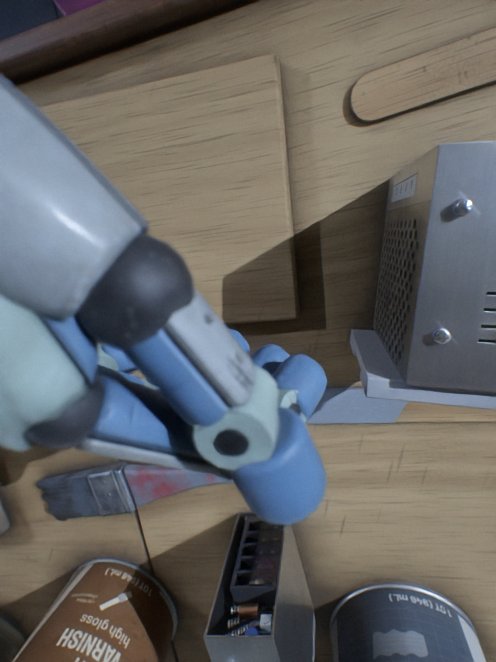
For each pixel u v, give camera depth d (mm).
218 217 235
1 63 236
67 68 243
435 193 136
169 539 324
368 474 272
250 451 64
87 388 60
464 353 147
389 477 269
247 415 61
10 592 381
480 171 131
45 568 363
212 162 228
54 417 58
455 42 197
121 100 230
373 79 208
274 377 106
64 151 50
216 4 214
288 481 66
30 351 53
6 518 351
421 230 146
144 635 300
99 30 220
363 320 245
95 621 289
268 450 64
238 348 66
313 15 210
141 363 59
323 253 240
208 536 315
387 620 265
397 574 287
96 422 64
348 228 233
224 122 221
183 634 348
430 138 213
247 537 279
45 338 55
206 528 313
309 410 102
